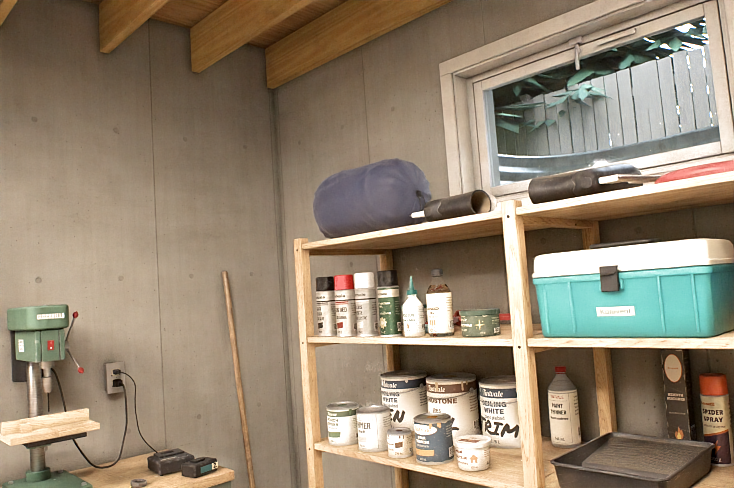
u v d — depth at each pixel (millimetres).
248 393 2723
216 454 2582
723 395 1491
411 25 2336
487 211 1658
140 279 2430
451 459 1716
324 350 2708
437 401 1987
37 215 2183
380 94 2458
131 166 2450
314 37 2704
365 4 2466
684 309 1212
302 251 2088
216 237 2691
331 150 2677
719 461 1482
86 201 2311
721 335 1209
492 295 2067
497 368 2052
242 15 2387
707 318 1185
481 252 2101
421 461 1714
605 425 1735
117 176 2406
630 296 1290
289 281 2896
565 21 1859
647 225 1693
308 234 2792
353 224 1962
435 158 2250
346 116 2606
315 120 2758
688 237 1614
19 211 2142
